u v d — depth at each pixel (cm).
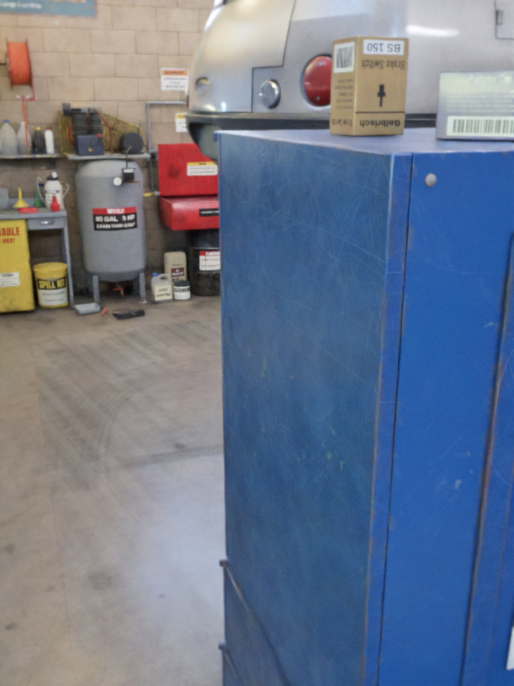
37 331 582.6
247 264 66.7
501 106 50.5
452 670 54.6
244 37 216.6
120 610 261.3
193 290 693.6
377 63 57.9
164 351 535.2
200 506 328.8
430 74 183.0
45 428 408.1
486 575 52.1
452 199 41.8
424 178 40.8
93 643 245.3
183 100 672.3
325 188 48.4
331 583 55.2
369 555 48.2
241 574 81.3
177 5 645.1
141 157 630.3
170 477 354.4
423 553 49.8
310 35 192.5
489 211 43.0
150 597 268.2
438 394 45.9
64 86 633.5
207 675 231.5
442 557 50.5
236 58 219.4
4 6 598.9
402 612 50.9
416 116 185.2
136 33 640.4
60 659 238.2
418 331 43.9
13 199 646.1
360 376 46.4
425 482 47.8
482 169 41.9
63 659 238.2
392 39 57.8
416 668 53.2
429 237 42.1
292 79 198.5
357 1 182.4
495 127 51.1
